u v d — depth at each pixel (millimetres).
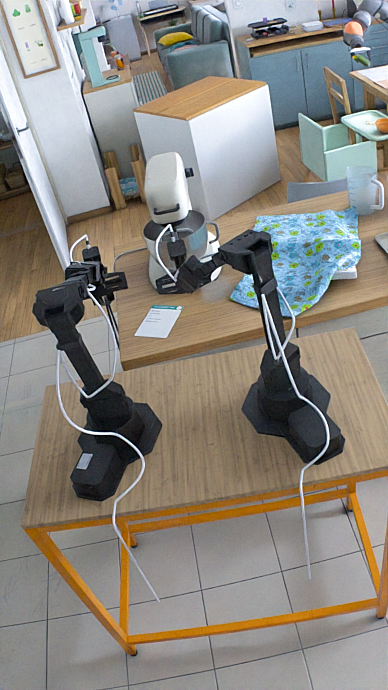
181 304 1748
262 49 4664
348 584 1866
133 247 2083
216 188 3899
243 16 4754
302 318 1588
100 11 8501
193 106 3662
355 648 1692
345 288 1641
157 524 2069
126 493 1261
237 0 4649
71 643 1901
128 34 8424
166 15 8630
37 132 3969
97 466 1268
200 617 1891
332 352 1464
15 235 4542
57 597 2054
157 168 1721
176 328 1663
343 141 3202
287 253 1819
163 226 1714
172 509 1227
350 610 1670
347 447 1229
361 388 1349
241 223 2053
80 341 1141
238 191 4049
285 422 1310
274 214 2055
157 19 8654
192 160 3725
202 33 6531
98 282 1459
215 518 2047
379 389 1334
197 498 1213
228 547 2081
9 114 3052
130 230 4153
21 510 2409
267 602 1883
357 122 3077
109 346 3156
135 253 2046
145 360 1609
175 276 1442
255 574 1974
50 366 3133
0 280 4016
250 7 4708
